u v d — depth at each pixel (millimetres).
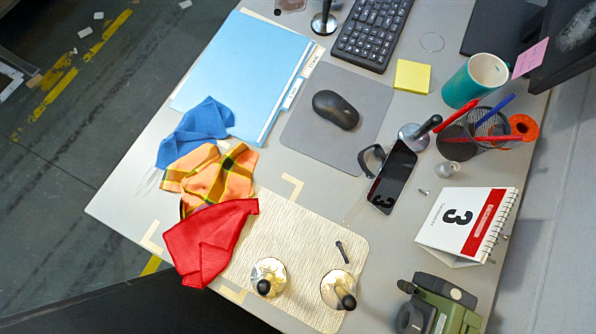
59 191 1263
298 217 497
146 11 1584
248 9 648
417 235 490
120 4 1599
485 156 538
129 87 1431
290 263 473
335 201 510
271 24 620
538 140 567
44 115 1380
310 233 488
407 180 516
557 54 409
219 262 464
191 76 578
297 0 657
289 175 525
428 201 511
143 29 1545
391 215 503
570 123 508
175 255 477
